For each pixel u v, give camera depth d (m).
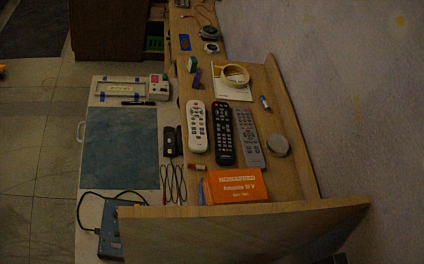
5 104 1.968
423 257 0.350
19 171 1.721
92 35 2.175
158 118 1.202
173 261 0.668
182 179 1.074
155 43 2.474
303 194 0.707
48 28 2.526
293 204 0.458
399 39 0.429
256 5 1.067
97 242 0.881
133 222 0.410
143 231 0.449
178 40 1.412
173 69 1.653
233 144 0.750
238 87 0.852
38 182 1.719
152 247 0.538
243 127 0.766
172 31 1.444
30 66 2.225
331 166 0.641
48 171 1.779
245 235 0.532
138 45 2.333
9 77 2.115
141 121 1.174
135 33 2.230
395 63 0.447
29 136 1.879
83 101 2.143
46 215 1.618
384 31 0.466
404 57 0.423
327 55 0.656
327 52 0.656
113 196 0.981
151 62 2.516
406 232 0.404
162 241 0.507
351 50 0.570
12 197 1.612
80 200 0.939
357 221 0.540
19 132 1.874
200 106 0.767
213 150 0.728
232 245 0.588
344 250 0.567
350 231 0.557
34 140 1.872
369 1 0.494
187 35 1.446
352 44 0.565
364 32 0.523
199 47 1.413
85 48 2.268
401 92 0.438
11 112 1.944
